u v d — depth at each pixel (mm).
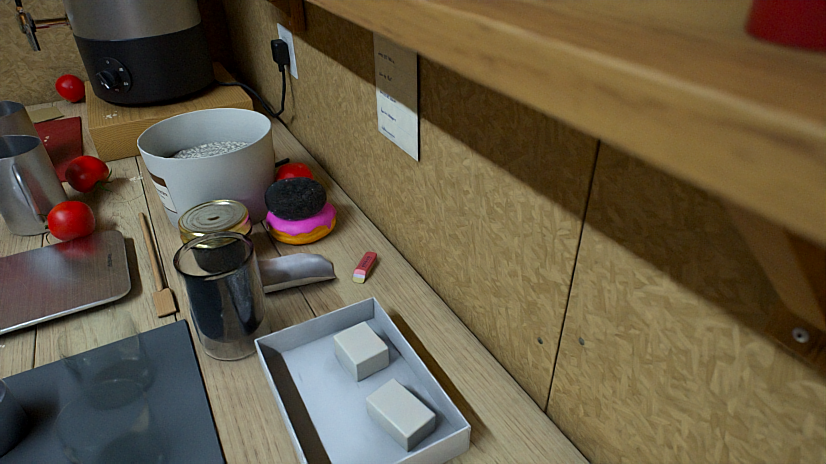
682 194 310
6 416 474
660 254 337
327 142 899
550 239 432
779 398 292
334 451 476
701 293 317
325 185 904
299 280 653
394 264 714
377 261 721
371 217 808
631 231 353
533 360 509
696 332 329
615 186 354
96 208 852
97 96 1041
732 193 101
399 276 692
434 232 624
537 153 416
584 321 423
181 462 470
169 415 511
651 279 349
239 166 735
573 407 471
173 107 1035
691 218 309
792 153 90
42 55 1230
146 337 600
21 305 629
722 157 101
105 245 731
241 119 860
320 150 950
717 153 102
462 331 606
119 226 805
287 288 675
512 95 152
